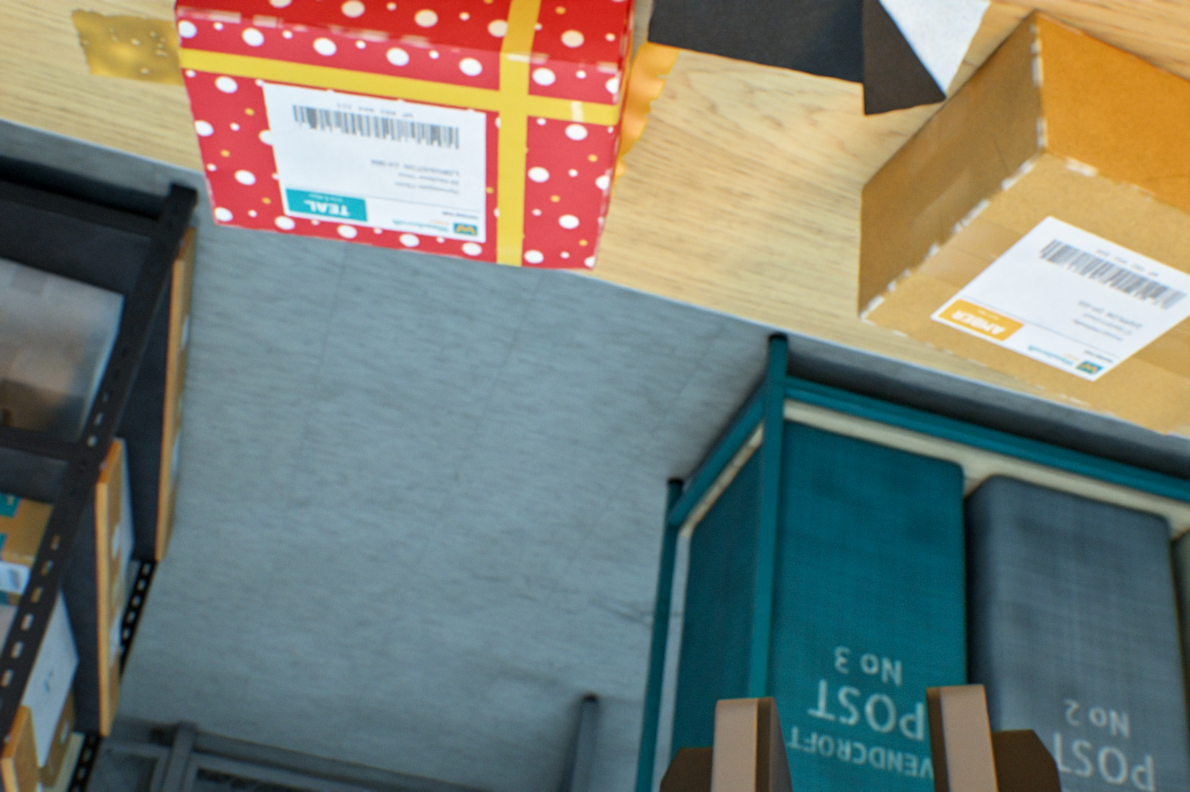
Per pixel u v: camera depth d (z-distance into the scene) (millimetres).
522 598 3358
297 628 3672
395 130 672
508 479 2897
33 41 782
